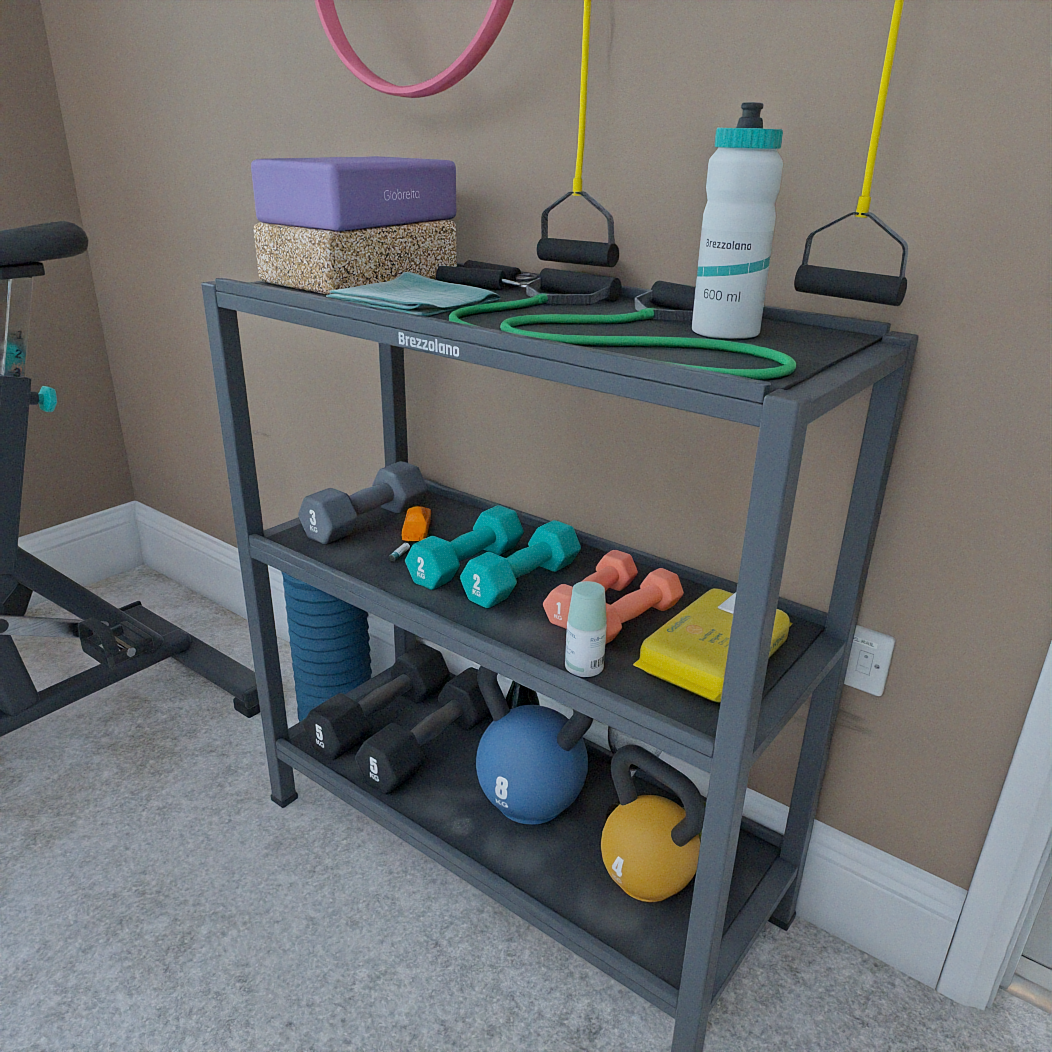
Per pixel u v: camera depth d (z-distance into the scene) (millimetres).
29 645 1898
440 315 968
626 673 972
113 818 1436
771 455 702
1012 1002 1165
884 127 889
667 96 1017
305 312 1004
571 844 1232
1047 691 957
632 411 1192
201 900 1289
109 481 2133
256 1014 1127
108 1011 1126
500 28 1062
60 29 1722
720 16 951
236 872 1338
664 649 941
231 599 2028
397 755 1296
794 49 916
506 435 1350
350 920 1262
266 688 1361
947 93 846
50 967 1183
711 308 878
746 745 824
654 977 1028
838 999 1164
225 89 1483
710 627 979
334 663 1579
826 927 1260
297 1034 1103
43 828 1413
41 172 1821
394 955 1211
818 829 1226
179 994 1150
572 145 1114
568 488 1308
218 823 1431
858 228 936
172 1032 1102
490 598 1081
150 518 2159
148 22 1549
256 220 1547
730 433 1111
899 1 800
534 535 1188
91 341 2003
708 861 896
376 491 1315
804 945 1240
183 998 1145
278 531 1297
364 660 1623
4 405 1373
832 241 957
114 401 2087
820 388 740
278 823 1433
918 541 1009
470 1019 1127
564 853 1216
